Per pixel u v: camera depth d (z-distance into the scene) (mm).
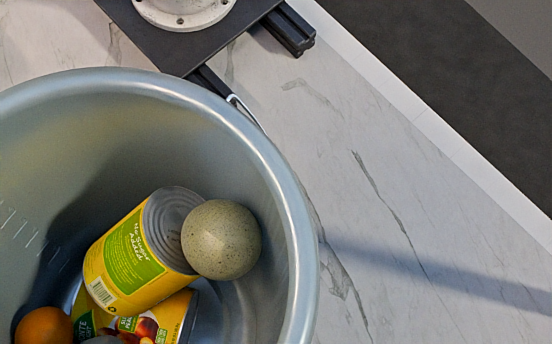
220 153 492
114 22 756
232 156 479
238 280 684
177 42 745
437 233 710
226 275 480
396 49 1682
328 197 722
